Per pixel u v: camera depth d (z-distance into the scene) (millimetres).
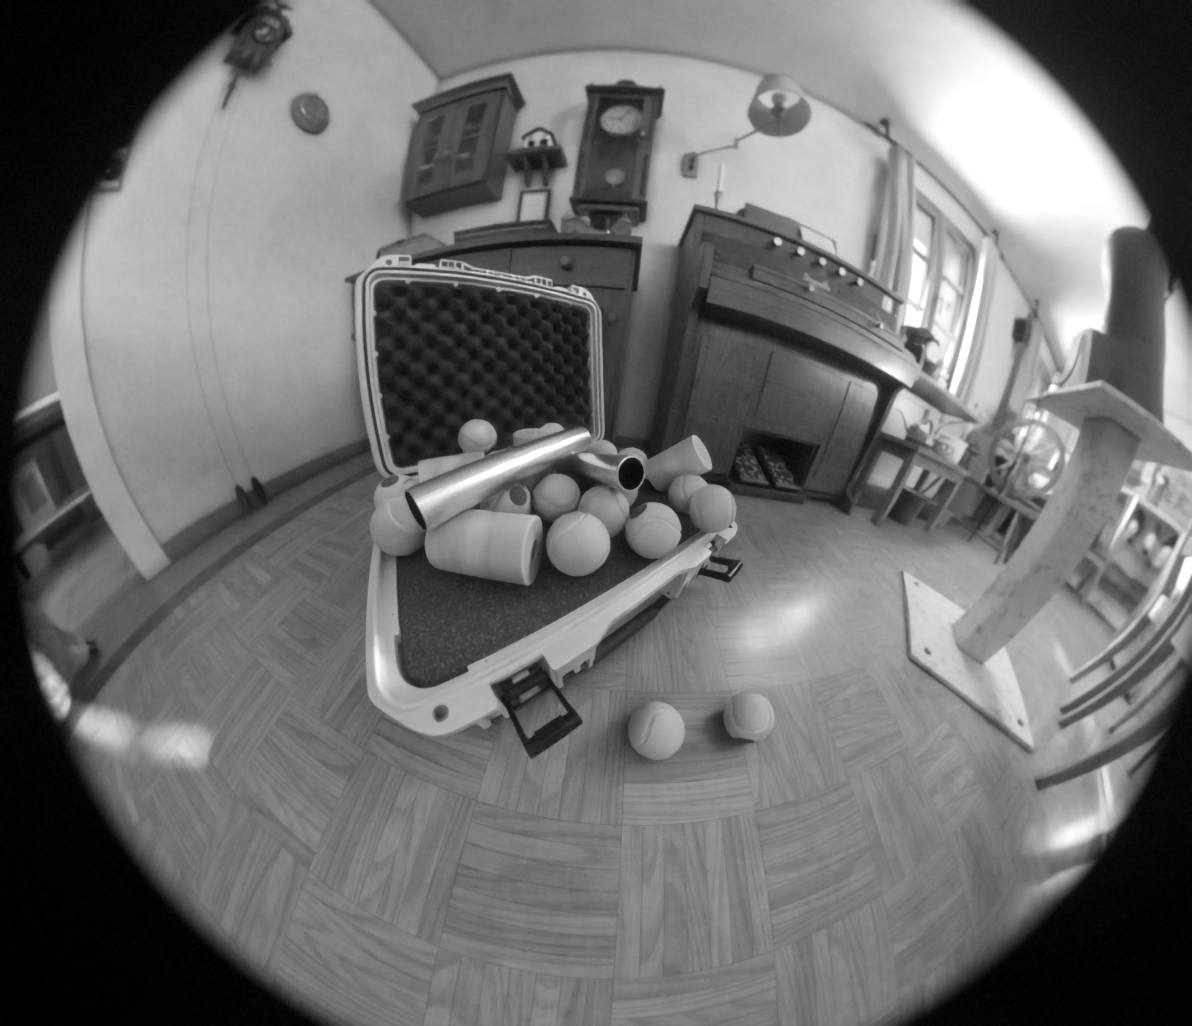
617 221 528
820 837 88
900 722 174
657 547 242
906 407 875
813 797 132
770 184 547
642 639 349
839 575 506
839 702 234
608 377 707
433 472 285
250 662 121
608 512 262
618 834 126
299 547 338
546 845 109
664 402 911
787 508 842
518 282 360
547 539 220
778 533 671
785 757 184
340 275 484
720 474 949
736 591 454
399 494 235
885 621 360
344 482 615
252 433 352
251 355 283
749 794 153
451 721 101
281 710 107
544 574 235
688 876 85
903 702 200
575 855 104
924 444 603
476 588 204
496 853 92
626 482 284
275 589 235
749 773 175
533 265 542
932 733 134
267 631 172
